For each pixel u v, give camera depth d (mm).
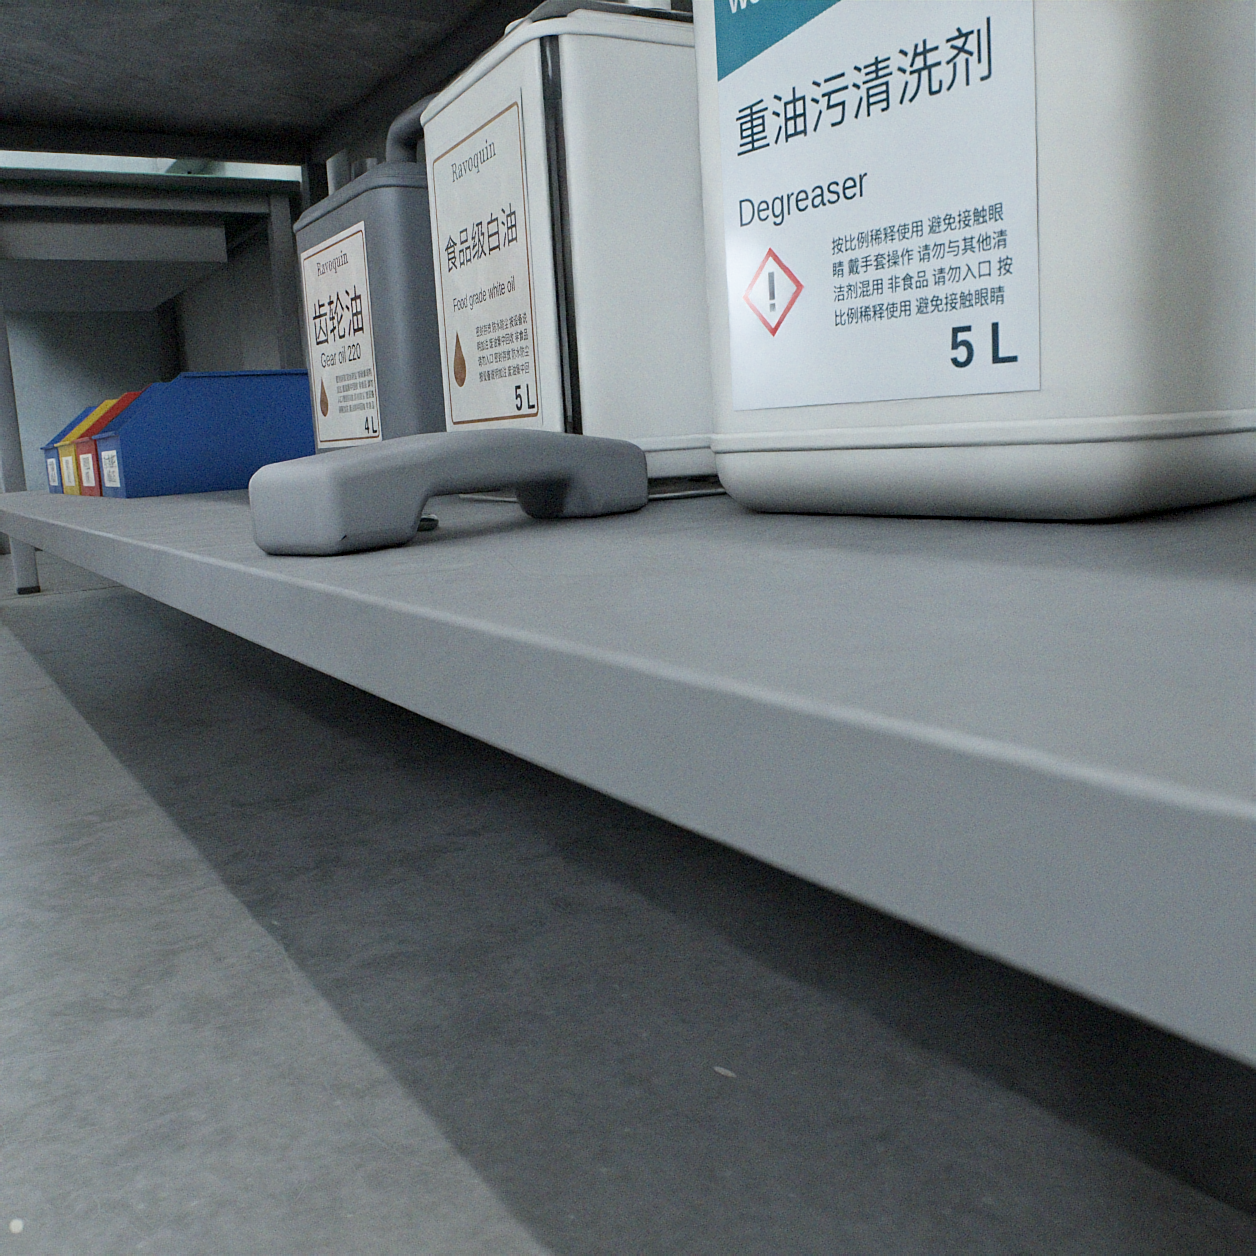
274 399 1253
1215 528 318
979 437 354
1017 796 120
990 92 334
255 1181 377
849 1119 395
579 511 490
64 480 1568
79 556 687
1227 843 101
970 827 127
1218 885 102
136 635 1604
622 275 546
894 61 359
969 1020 455
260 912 605
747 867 631
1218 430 349
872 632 191
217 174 2956
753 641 189
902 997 477
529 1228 348
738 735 160
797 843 152
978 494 365
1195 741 119
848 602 224
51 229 2219
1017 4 323
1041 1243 327
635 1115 405
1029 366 338
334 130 2071
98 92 1796
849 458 400
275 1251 342
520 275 565
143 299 2871
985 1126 385
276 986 519
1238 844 100
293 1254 341
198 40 1605
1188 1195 342
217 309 3117
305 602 317
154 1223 357
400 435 760
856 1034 450
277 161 2168
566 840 689
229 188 2336
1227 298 348
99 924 598
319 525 378
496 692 223
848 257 386
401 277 743
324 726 1009
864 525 385
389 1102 421
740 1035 455
